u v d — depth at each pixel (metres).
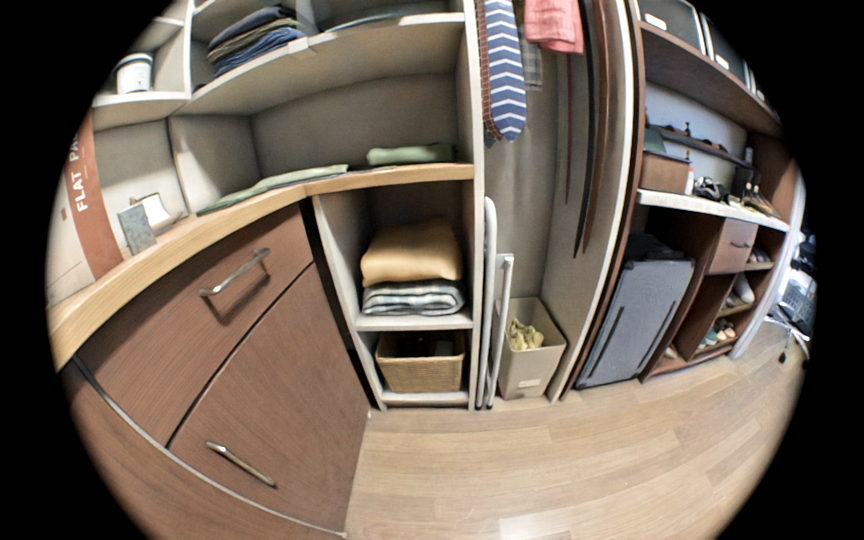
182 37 0.217
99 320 0.093
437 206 0.879
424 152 0.529
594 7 0.265
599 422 0.769
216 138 0.546
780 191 0.380
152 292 0.169
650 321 0.704
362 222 0.795
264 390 0.341
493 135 0.583
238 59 0.350
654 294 0.644
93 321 0.086
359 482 0.673
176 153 0.412
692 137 0.571
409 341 1.080
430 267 0.627
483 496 0.615
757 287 0.616
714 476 0.376
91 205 0.098
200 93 0.340
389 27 0.314
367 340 0.793
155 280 0.161
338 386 0.628
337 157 0.788
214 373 0.254
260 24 0.300
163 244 0.172
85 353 0.078
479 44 0.453
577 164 0.619
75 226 0.079
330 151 0.776
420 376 0.832
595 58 0.386
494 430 0.828
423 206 0.881
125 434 0.098
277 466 0.323
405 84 0.657
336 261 0.589
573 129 0.596
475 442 0.794
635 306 0.671
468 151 0.524
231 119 0.589
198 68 0.377
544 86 0.631
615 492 0.518
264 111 0.680
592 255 0.607
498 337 0.705
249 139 0.702
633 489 0.502
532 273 1.009
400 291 0.670
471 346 0.741
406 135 0.750
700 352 0.785
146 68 0.178
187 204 0.491
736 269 0.514
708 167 0.654
